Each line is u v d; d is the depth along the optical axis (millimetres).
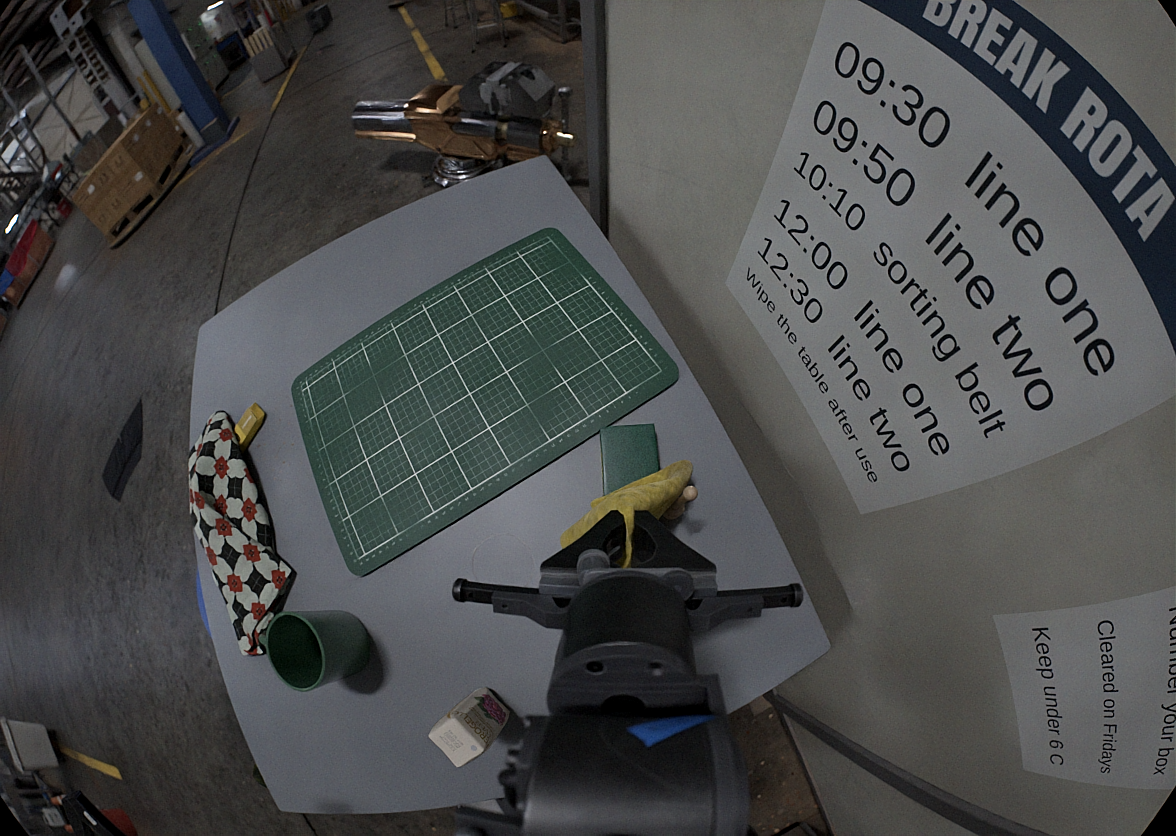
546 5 3031
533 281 522
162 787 566
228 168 2202
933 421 230
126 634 888
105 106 3429
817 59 180
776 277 356
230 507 390
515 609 184
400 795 290
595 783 69
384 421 457
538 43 2442
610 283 521
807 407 390
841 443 353
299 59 3414
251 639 335
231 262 1665
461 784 301
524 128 1353
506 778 87
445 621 375
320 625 301
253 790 707
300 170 1941
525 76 1195
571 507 417
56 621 788
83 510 1119
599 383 463
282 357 508
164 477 1197
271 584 367
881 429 291
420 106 1309
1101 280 75
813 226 278
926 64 114
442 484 426
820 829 667
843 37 150
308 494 429
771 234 333
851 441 336
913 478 266
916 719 288
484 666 356
